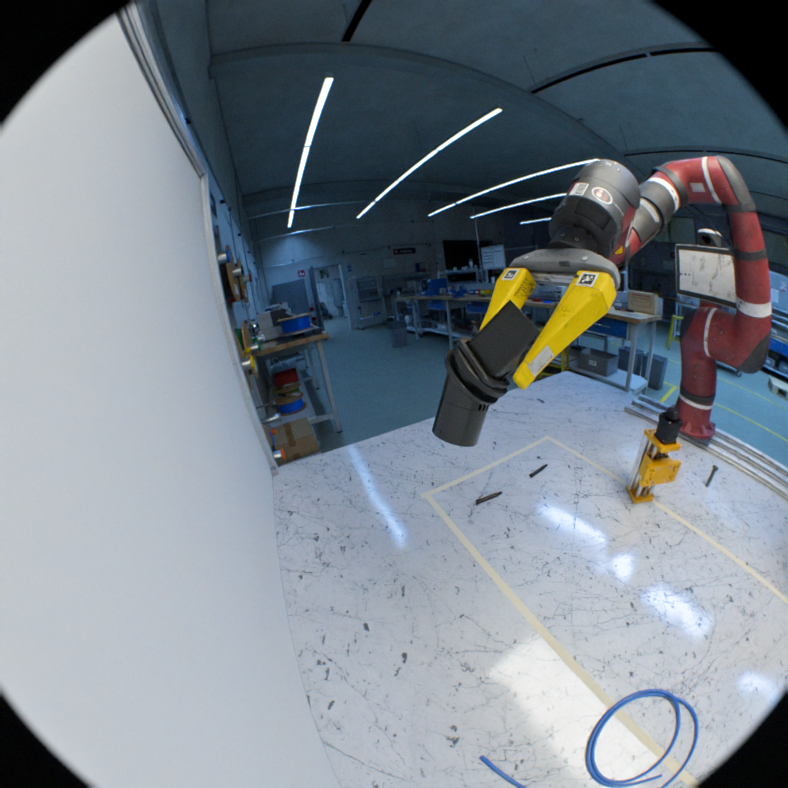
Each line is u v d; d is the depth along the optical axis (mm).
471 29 772
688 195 225
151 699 52
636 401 766
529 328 186
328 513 596
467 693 229
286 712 168
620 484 498
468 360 220
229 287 1056
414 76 1678
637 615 239
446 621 340
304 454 1816
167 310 271
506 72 1410
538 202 7144
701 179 166
